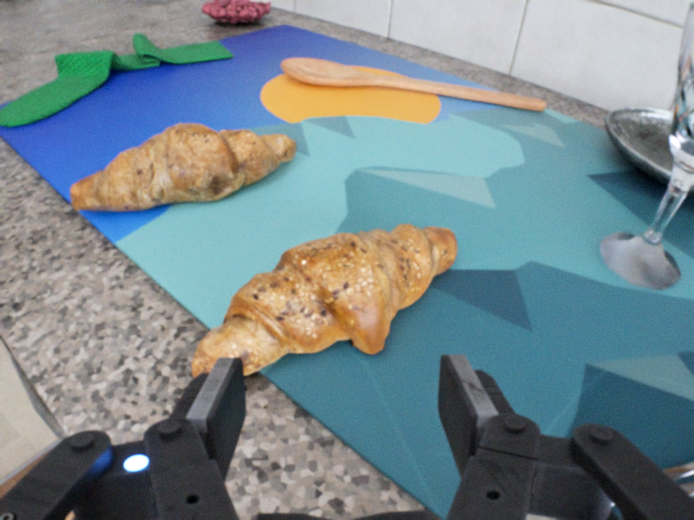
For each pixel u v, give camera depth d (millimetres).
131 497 97
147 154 307
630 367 245
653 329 267
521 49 581
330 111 465
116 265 287
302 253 230
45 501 79
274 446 206
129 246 295
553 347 253
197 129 320
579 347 254
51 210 325
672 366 246
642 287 295
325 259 226
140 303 264
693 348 257
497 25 585
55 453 93
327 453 205
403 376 234
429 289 282
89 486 89
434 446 206
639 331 265
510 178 388
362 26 721
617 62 512
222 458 118
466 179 381
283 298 217
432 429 213
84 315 254
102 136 405
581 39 526
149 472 97
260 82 515
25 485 83
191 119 437
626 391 233
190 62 551
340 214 334
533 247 319
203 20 726
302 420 217
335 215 333
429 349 248
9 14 779
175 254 292
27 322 247
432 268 257
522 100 500
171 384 226
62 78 501
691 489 190
